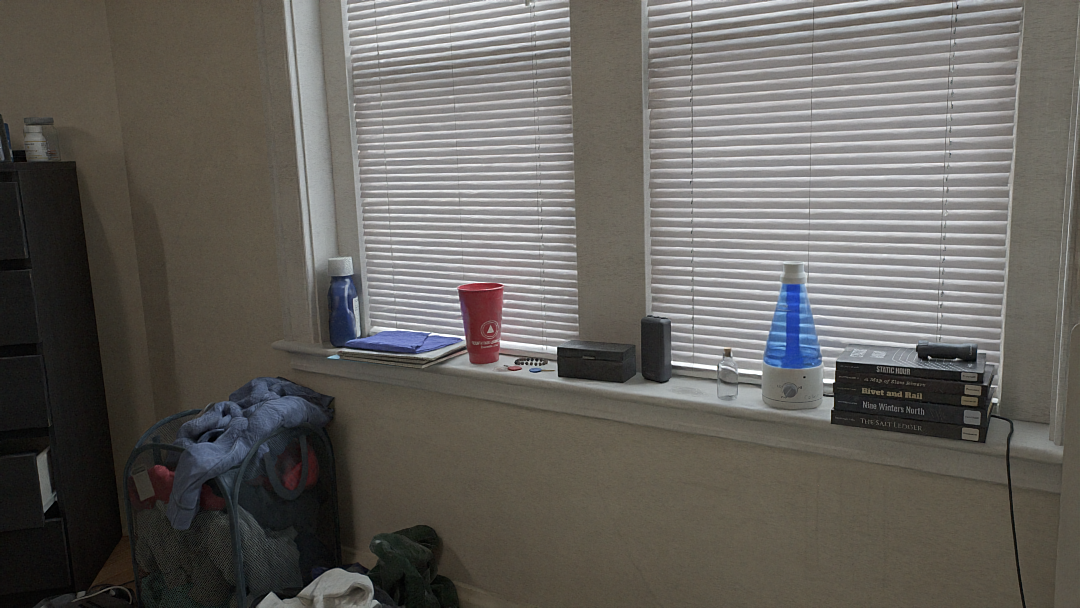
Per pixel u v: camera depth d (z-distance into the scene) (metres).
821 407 1.624
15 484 2.177
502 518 2.093
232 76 2.372
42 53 2.623
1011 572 1.480
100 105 2.675
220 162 2.460
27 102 2.636
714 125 1.743
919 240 1.568
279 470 2.110
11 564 2.320
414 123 2.174
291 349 2.345
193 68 2.457
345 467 2.379
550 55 1.927
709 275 1.802
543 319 2.054
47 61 2.629
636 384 1.824
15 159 2.548
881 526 1.588
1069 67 1.393
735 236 1.757
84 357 2.600
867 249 1.620
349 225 2.342
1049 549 1.442
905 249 1.584
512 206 2.049
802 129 1.649
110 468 2.774
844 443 1.584
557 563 2.022
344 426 2.354
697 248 1.813
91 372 2.654
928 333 1.584
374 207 2.305
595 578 1.967
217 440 2.065
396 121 2.208
